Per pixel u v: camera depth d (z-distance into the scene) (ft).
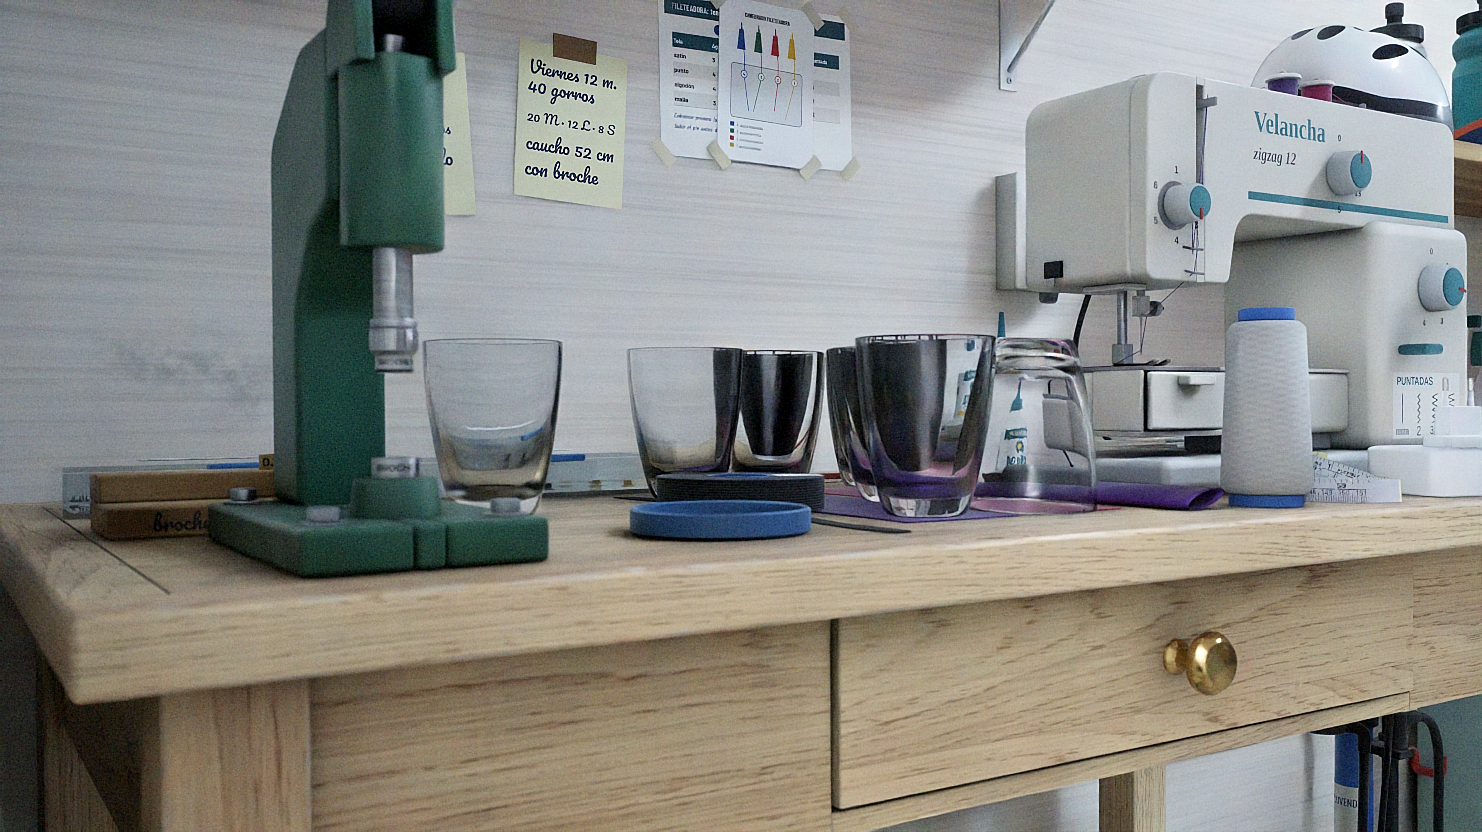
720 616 1.747
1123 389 2.954
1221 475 2.681
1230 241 3.028
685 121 3.893
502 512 1.784
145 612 1.375
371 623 1.499
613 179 3.767
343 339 2.017
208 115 3.191
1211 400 3.015
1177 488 2.628
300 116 1.942
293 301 1.990
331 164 1.831
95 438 3.066
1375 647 2.747
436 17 1.778
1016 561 2.031
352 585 1.547
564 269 3.695
